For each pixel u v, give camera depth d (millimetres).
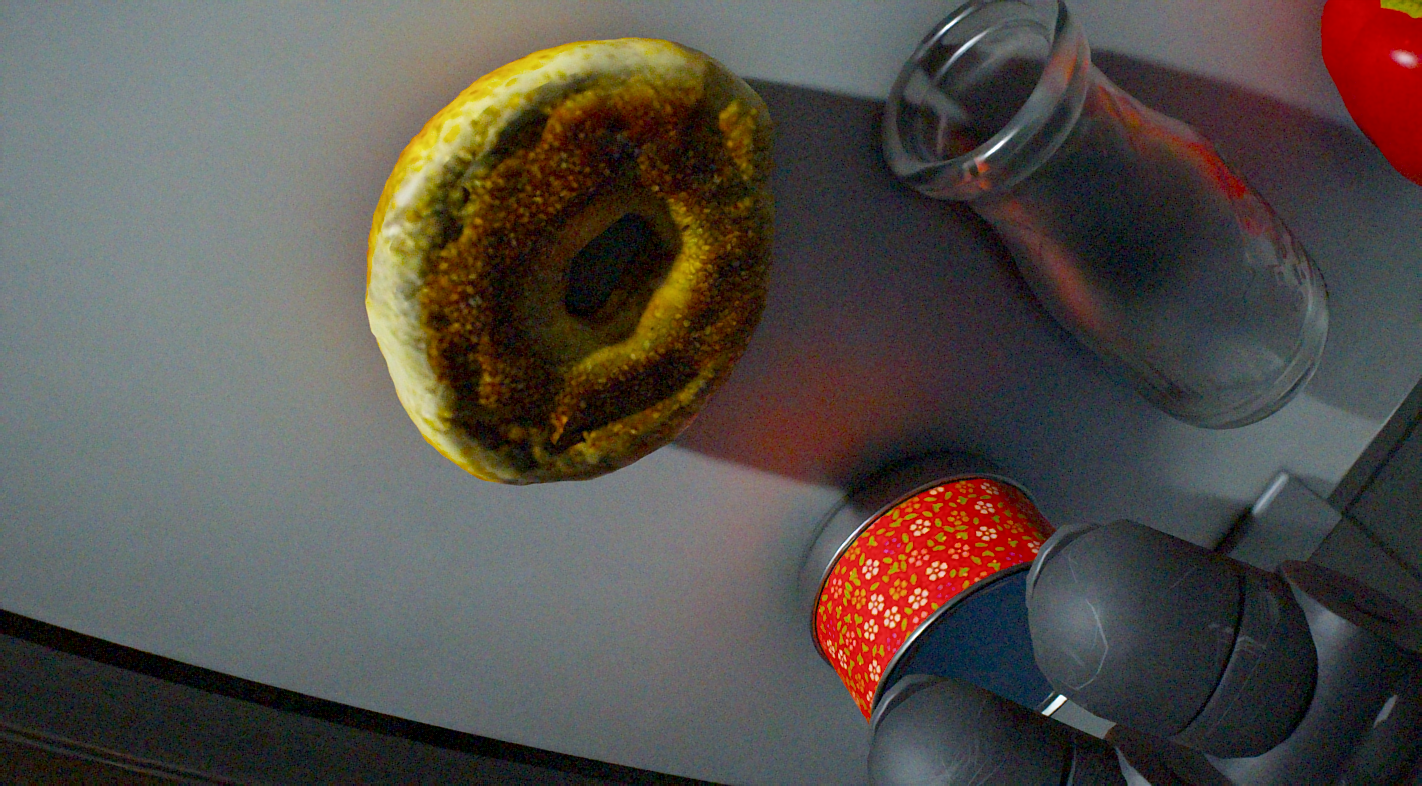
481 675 332
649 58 229
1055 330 340
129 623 279
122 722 318
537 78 221
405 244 224
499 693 339
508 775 412
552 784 423
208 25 213
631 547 326
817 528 346
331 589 297
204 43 215
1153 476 396
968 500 325
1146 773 140
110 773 303
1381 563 553
